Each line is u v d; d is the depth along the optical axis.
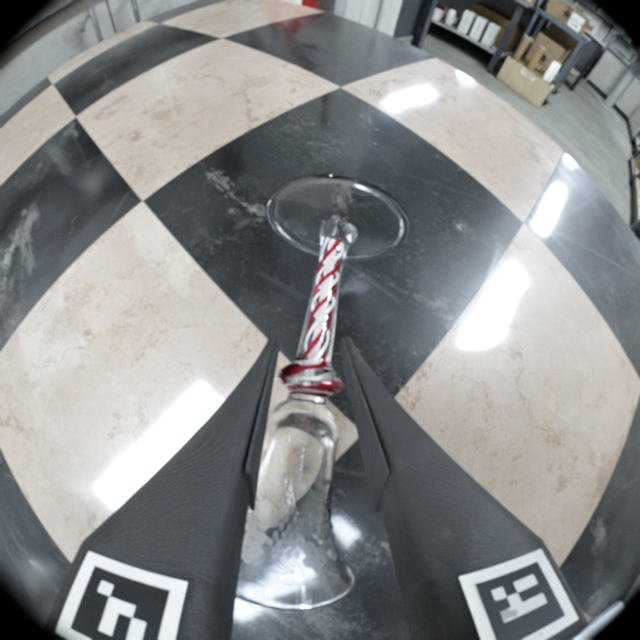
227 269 0.182
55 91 0.247
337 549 0.139
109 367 0.157
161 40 0.285
